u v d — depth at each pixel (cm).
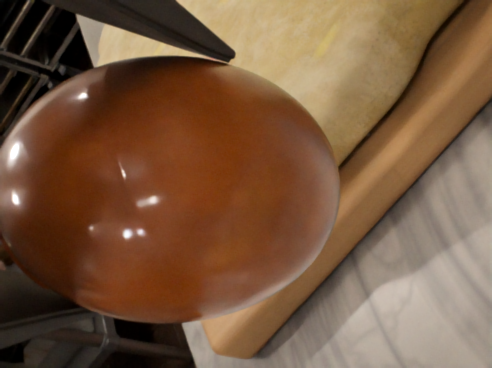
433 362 19.2
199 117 11.9
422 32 21.2
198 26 12.9
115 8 11.0
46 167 12.0
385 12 20.7
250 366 25.3
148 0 11.5
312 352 23.1
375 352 21.0
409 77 21.4
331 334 22.7
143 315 12.8
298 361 23.4
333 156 13.8
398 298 21.1
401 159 21.6
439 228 21.0
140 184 11.5
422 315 20.2
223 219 11.7
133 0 11.2
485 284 18.9
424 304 20.3
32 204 12.1
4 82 386.8
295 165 12.4
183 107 12.0
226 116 12.1
